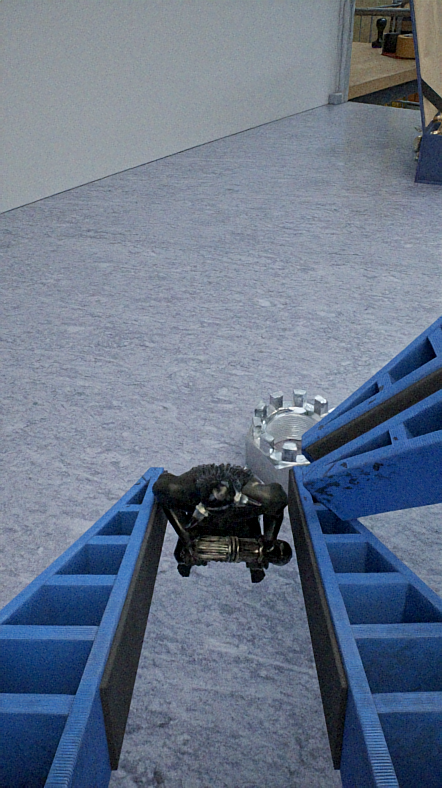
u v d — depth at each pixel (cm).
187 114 72.5
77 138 62.0
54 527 25.1
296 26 80.3
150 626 21.1
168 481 11.1
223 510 9.9
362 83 115.4
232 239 49.9
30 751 6.7
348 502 10.0
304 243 48.3
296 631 20.6
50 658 7.9
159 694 19.0
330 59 89.7
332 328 37.2
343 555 10.4
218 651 20.2
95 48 58.7
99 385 33.5
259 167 66.9
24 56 53.5
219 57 72.1
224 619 21.2
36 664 7.9
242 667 19.6
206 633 20.7
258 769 17.0
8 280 45.9
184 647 20.3
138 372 34.4
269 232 50.7
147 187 63.1
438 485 8.9
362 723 6.3
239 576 22.6
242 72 76.4
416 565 22.5
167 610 21.6
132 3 59.5
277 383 32.7
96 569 10.5
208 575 22.7
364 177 61.9
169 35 64.9
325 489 9.9
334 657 7.5
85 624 9.3
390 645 7.8
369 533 10.5
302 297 40.7
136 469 27.8
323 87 91.7
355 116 86.0
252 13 72.9
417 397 9.7
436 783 6.9
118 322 39.3
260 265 45.3
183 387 32.9
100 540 10.4
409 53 137.9
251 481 11.0
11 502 26.5
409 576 9.1
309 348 35.4
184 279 44.1
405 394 9.7
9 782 7.0
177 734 18.0
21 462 28.6
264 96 82.0
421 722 6.5
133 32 61.2
